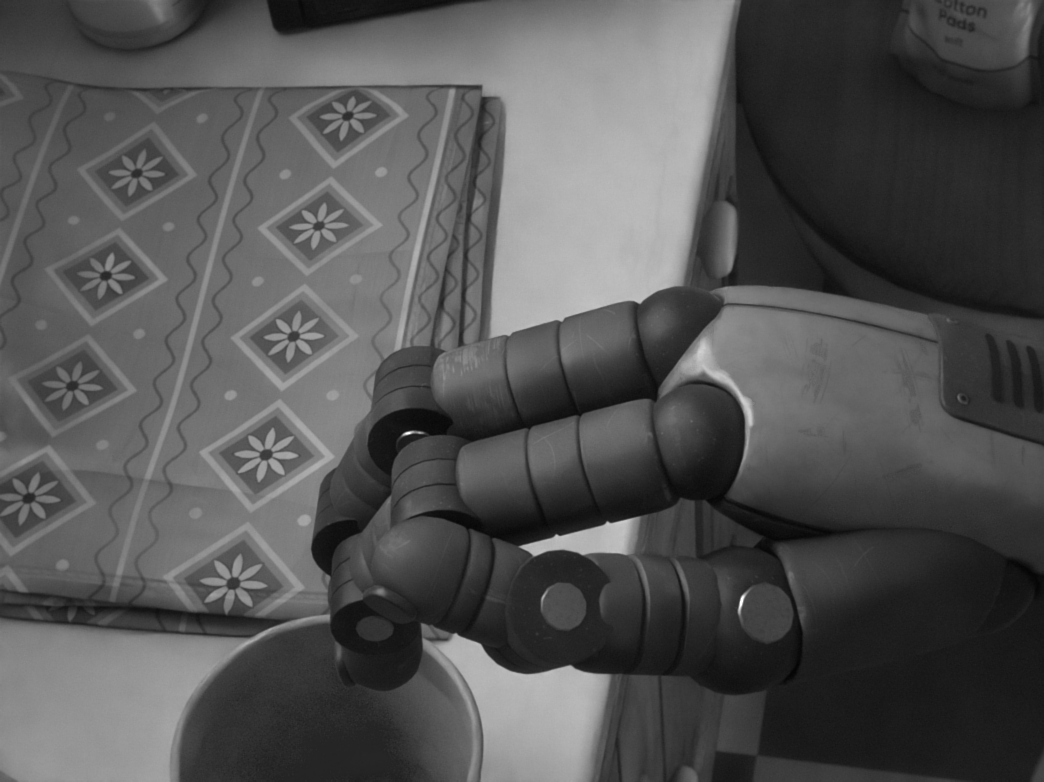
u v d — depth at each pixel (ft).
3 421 2.326
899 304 4.091
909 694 5.019
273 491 2.239
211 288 2.418
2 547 2.224
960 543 1.519
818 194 3.975
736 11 2.695
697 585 1.485
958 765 4.904
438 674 1.907
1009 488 1.521
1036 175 3.942
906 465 1.498
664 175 2.496
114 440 2.300
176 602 2.171
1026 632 5.088
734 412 1.487
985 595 1.535
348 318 2.362
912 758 4.924
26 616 2.210
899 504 1.502
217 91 2.606
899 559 1.502
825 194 3.968
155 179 2.519
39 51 2.699
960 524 1.517
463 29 2.660
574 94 2.581
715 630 1.484
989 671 5.036
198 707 1.889
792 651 1.497
